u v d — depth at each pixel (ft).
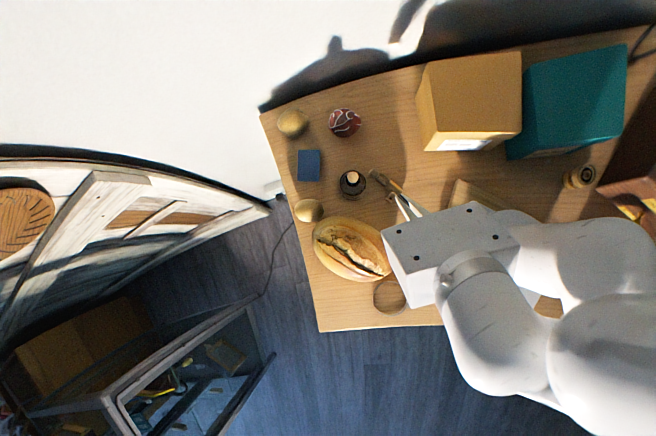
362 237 0.850
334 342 4.038
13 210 0.604
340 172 0.795
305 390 5.002
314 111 0.587
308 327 4.068
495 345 0.342
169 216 1.930
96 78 0.272
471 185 0.505
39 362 3.245
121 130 0.599
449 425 3.882
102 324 4.237
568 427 2.284
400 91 0.356
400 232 0.565
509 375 0.340
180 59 0.293
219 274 4.022
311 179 0.855
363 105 0.479
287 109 0.579
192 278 4.270
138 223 1.788
